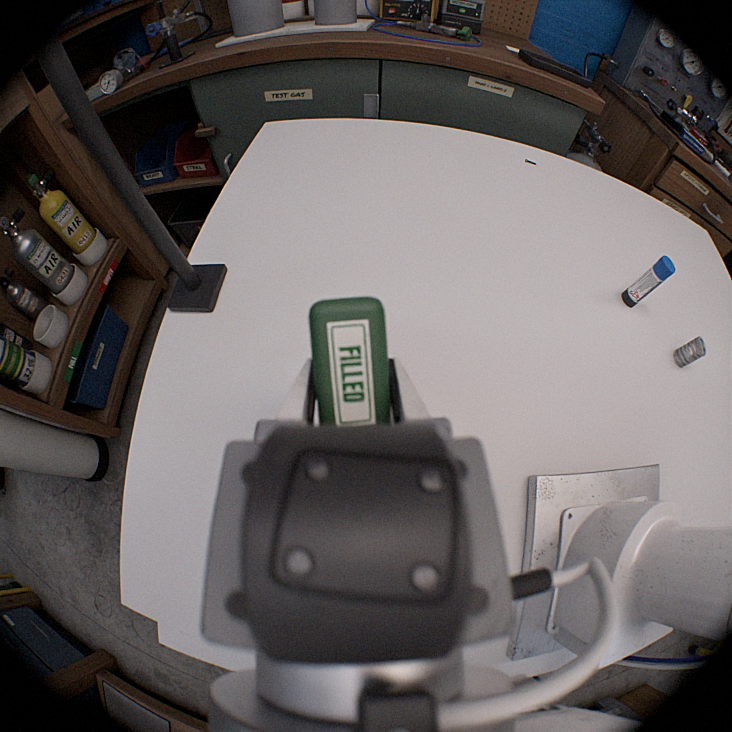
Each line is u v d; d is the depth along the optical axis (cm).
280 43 37.2
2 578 55.6
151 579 20.9
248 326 30.3
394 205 36.5
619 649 11.1
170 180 77.8
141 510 23.4
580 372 28.7
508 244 34.7
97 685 46.5
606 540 16.7
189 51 45.8
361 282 32.1
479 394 28.0
